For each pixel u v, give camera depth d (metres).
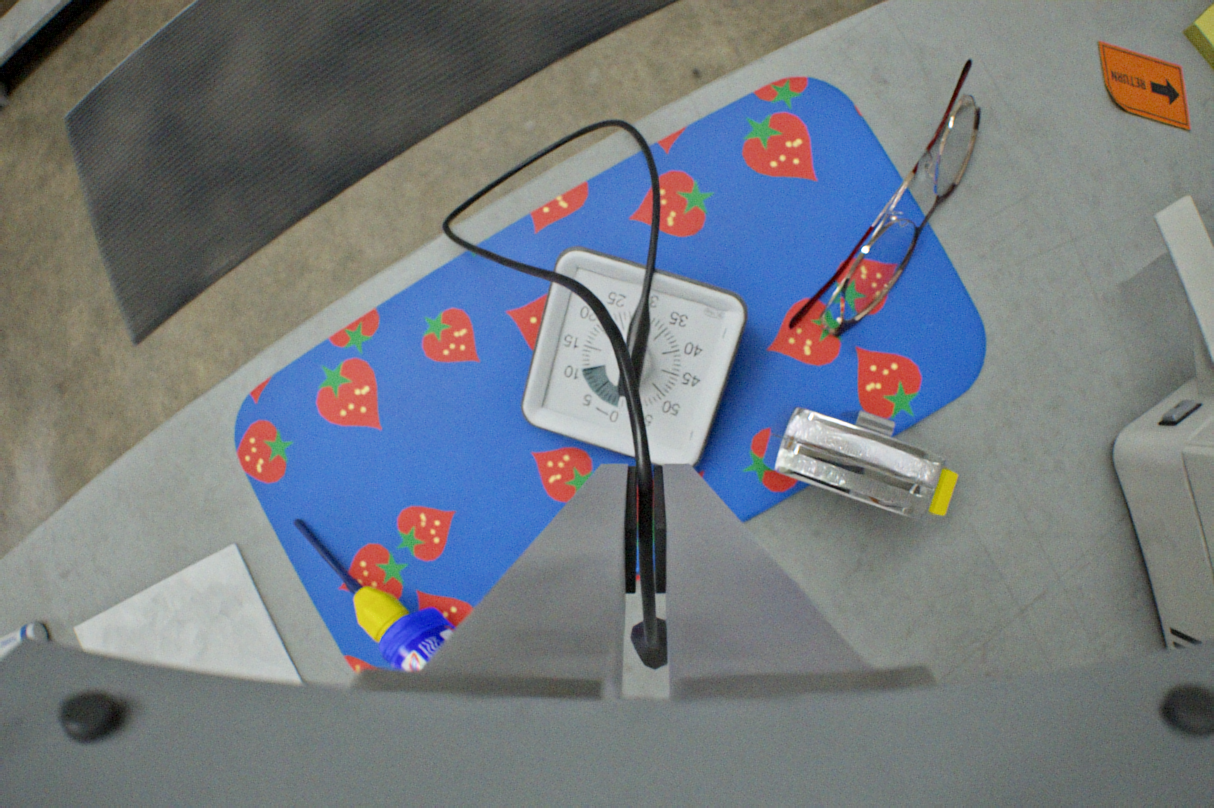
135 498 0.359
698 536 0.127
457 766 0.052
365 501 0.345
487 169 1.106
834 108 0.323
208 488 0.354
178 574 0.355
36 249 1.185
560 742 0.055
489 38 1.096
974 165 0.320
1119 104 0.307
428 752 0.054
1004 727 0.052
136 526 0.359
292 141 1.126
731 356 0.296
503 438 0.339
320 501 0.347
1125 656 0.317
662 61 1.081
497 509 0.340
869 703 0.058
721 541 0.125
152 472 0.357
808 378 0.327
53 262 1.181
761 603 0.103
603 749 0.054
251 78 1.131
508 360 0.338
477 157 1.107
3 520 1.207
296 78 1.124
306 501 0.348
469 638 0.095
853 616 0.330
